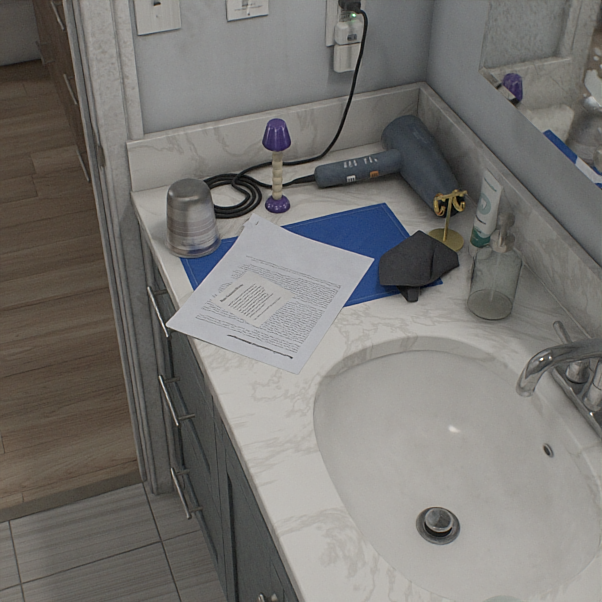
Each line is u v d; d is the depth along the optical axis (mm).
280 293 1466
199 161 1666
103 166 1617
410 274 1456
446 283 1490
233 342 1389
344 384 1410
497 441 1417
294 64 1634
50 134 3370
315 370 1351
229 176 1693
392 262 1478
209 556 2121
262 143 1540
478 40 1545
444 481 1408
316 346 1385
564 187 1413
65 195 3105
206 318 1426
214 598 2045
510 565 1299
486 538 1337
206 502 1906
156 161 1635
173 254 1537
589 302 1382
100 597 2045
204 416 1667
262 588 1521
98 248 2907
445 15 1629
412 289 1458
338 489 1369
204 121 1643
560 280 1441
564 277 1429
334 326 1417
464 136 1619
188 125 1637
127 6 1446
